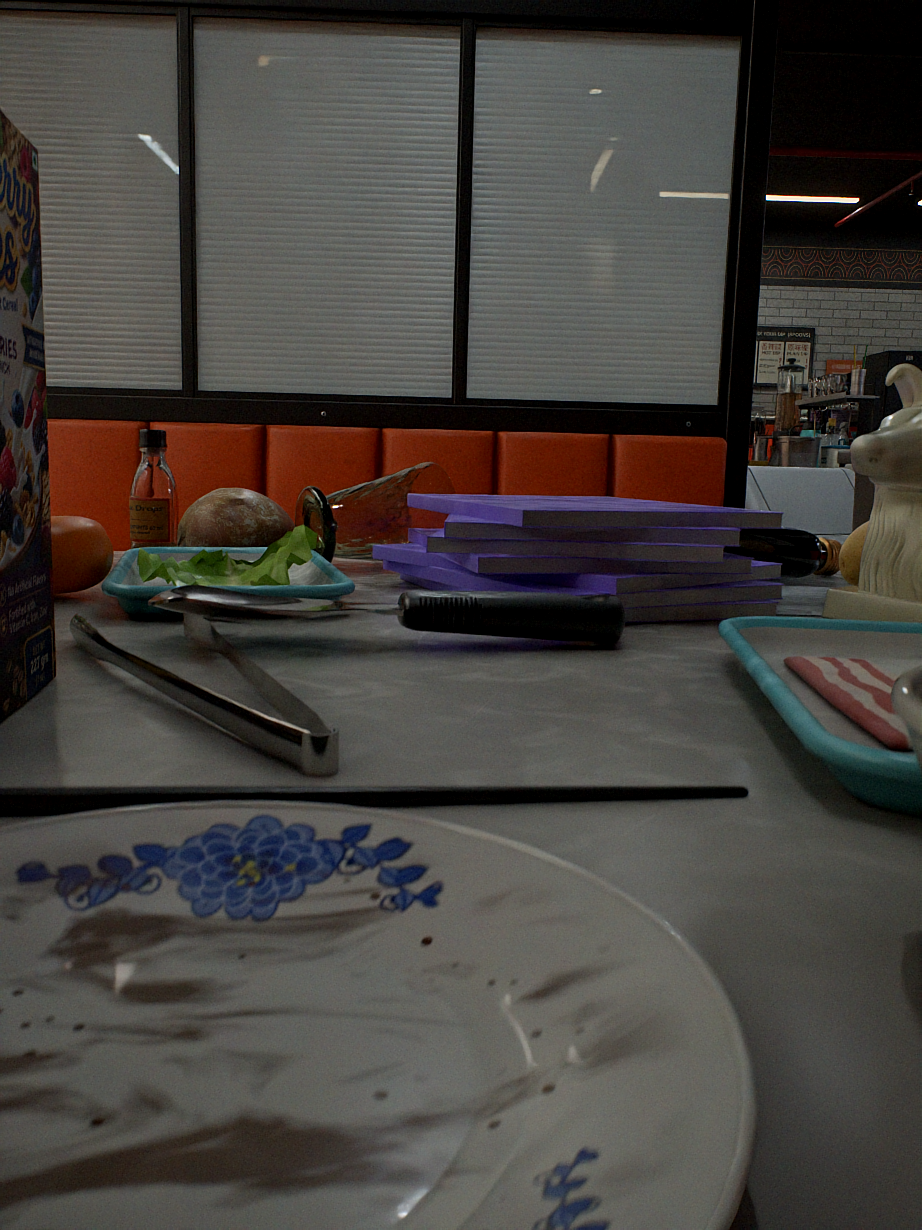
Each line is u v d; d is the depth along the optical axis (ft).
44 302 5.202
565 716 1.186
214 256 5.182
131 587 1.761
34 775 0.918
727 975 0.589
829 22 15.978
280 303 5.220
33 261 1.197
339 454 5.170
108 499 5.163
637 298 5.247
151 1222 0.360
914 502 1.863
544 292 5.235
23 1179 0.380
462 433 5.190
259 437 5.206
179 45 4.992
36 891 0.584
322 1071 0.452
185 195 5.098
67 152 5.093
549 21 5.007
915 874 0.746
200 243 5.169
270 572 2.031
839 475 7.279
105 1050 0.463
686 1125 0.372
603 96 5.096
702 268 5.229
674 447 5.201
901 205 26.748
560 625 1.595
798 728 0.944
